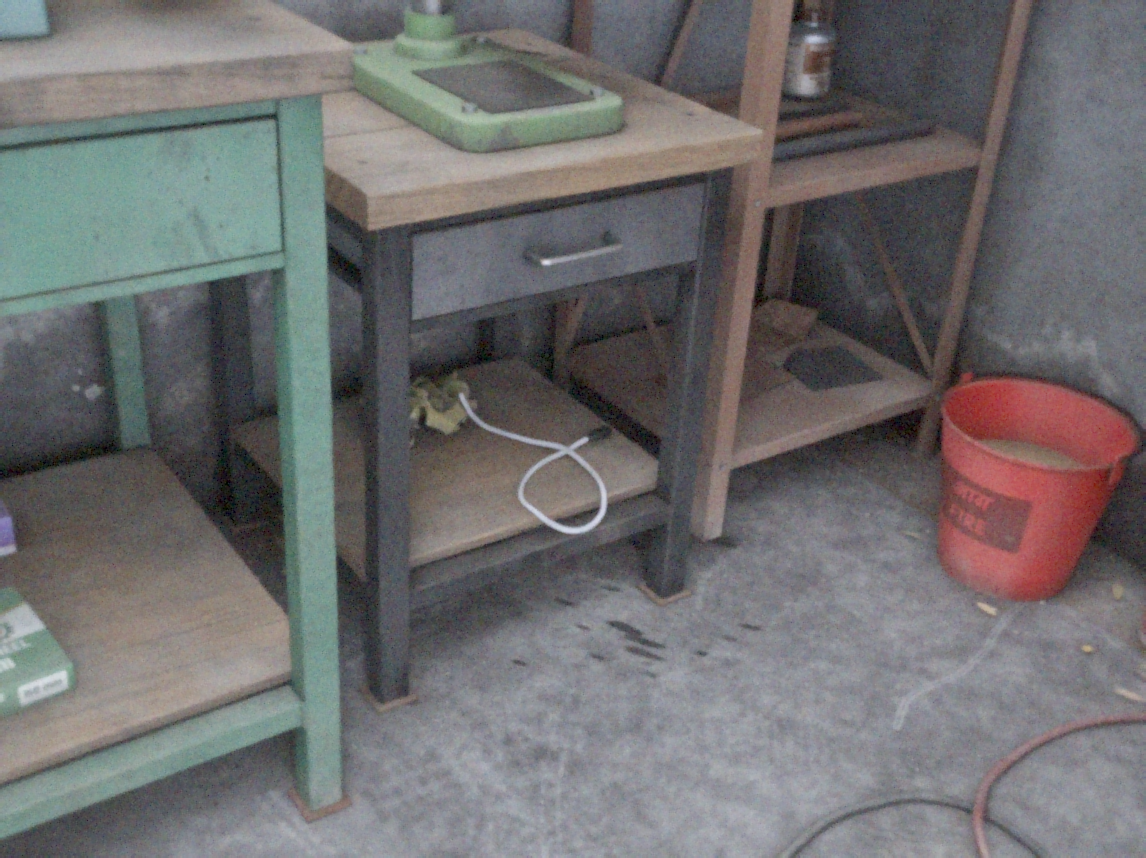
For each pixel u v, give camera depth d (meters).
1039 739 1.713
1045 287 2.105
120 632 1.521
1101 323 2.038
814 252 2.506
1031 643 1.903
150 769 1.386
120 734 1.393
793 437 2.093
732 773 1.641
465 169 1.433
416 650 1.807
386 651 1.664
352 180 1.382
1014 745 1.717
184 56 1.076
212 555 1.658
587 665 1.801
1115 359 2.033
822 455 2.327
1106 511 2.109
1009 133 2.095
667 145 1.548
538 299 1.564
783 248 2.508
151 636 1.518
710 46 2.247
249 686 1.463
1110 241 1.994
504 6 1.994
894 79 2.256
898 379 2.283
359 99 1.630
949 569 2.031
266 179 1.172
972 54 2.117
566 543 1.773
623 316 2.400
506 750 1.652
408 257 1.433
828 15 2.286
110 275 1.130
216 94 1.092
